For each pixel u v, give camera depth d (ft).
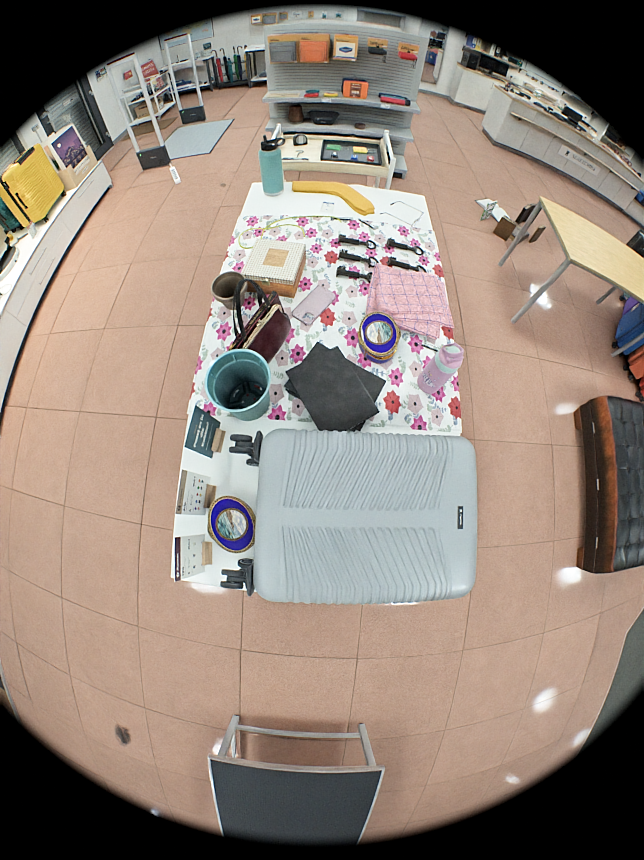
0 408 5.164
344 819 2.177
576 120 5.836
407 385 2.969
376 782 2.499
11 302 4.929
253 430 2.835
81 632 4.232
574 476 5.202
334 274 3.305
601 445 4.565
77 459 5.147
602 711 3.391
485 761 3.467
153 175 7.567
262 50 7.718
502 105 6.827
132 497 5.006
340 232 3.498
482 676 4.191
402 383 2.974
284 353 3.034
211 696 4.087
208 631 4.448
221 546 2.355
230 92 10.122
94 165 6.121
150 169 7.694
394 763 3.651
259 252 3.020
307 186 3.691
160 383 5.567
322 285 3.260
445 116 9.514
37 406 5.417
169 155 7.908
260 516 1.939
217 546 2.562
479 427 5.440
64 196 5.777
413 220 3.619
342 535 1.895
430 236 3.539
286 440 2.048
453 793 3.175
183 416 5.407
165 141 8.336
